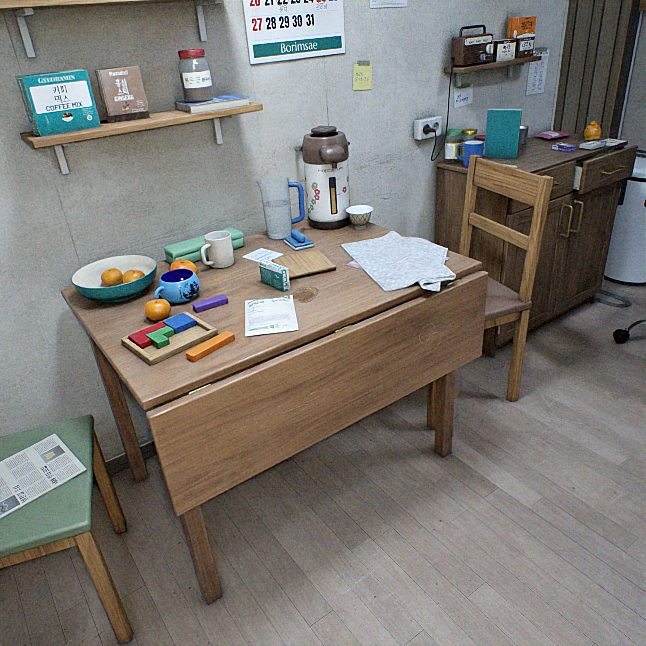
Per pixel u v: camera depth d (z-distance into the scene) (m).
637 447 1.916
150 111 1.607
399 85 2.090
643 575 1.496
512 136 2.262
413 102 2.159
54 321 1.666
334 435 2.077
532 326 2.518
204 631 1.443
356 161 2.103
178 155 1.701
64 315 1.677
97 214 1.626
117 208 1.653
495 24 2.259
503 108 2.467
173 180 1.721
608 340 2.516
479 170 2.064
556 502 1.732
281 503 1.805
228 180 1.827
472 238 2.315
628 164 2.403
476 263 1.575
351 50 1.917
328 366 1.335
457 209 2.330
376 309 1.398
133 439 1.854
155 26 1.534
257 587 1.544
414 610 1.454
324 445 2.033
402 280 1.495
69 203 1.571
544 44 2.471
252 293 1.503
